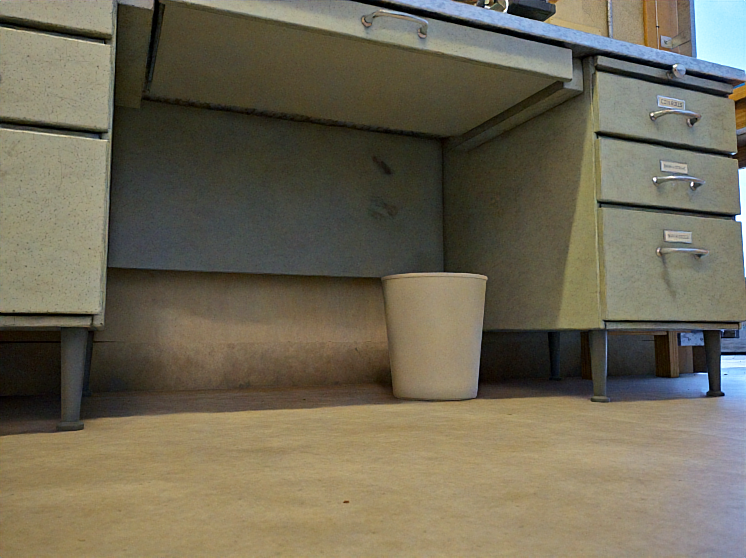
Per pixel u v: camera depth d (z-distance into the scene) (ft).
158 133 5.160
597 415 3.544
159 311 5.258
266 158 5.499
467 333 4.446
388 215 5.912
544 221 4.715
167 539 1.382
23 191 2.849
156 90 4.443
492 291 5.315
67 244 2.899
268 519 1.533
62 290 2.873
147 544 1.349
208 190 5.276
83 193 2.946
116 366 5.089
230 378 5.434
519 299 4.963
